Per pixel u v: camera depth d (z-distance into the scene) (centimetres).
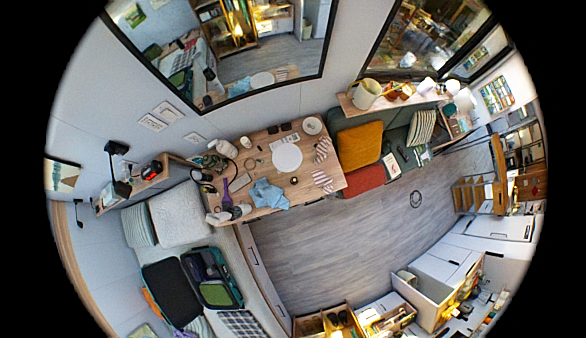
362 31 30.8
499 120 139.7
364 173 110.2
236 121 63.6
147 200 95.1
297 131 81.4
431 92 69.3
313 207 153.5
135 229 78.0
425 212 152.5
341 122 83.4
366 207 153.8
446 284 67.5
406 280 116.5
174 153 65.2
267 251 145.6
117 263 54.5
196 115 47.6
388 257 144.3
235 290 79.7
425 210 152.9
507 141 107.3
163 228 81.1
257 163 78.5
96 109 14.0
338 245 147.4
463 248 89.8
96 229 44.4
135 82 19.9
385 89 66.1
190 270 79.1
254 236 147.9
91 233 35.9
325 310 129.5
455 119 90.7
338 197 123.5
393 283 133.9
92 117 14.1
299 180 77.4
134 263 77.4
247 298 85.2
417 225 150.0
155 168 51.4
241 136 80.0
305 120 80.2
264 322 81.5
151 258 85.5
